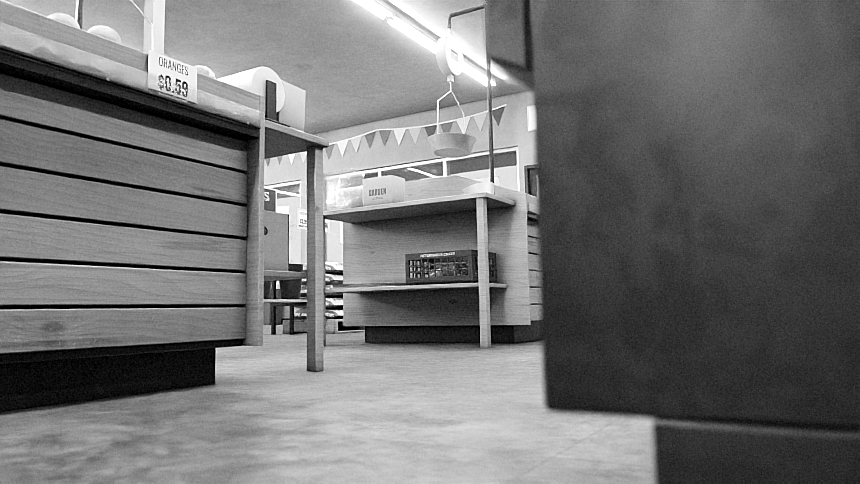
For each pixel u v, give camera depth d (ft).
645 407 0.901
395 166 33.554
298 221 20.780
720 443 0.850
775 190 0.841
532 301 11.855
